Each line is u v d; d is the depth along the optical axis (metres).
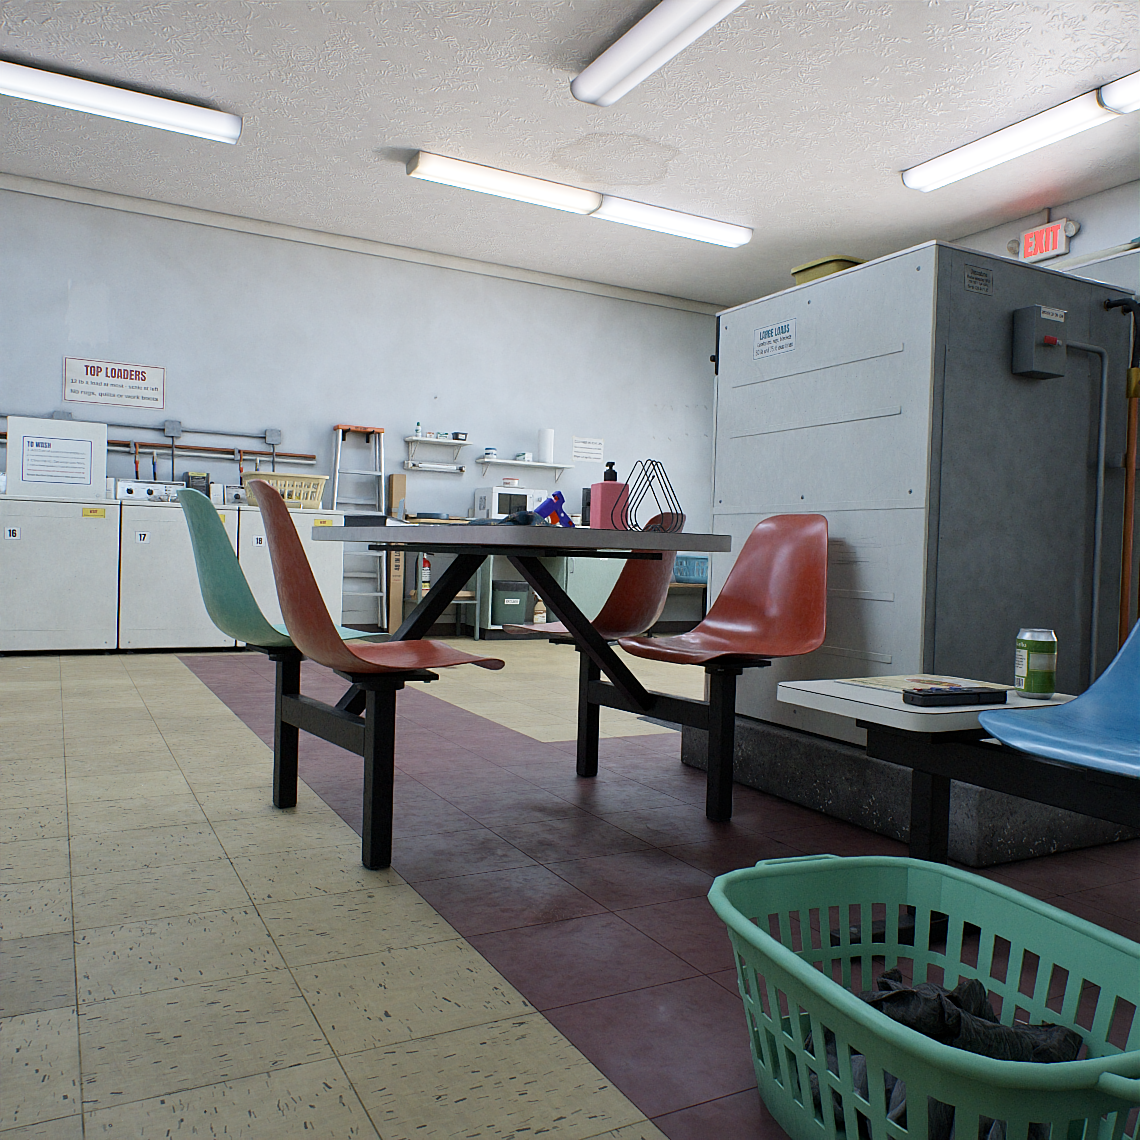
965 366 2.444
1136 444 2.786
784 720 2.840
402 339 7.393
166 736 3.393
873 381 2.556
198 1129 1.134
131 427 6.516
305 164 5.832
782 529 2.706
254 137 5.466
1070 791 1.506
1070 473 2.655
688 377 8.659
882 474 2.522
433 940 1.701
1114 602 2.772
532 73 4.635
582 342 8.136
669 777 3.005
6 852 2.102
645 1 4.002
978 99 4.756
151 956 1.601
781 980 1.104
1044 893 2.044
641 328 8.409
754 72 4.560
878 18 4.074
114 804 2.507
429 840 2.282
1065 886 2.093
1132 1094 0.822
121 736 3.370
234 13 4.189
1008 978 1.266
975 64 4.424
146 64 4.663
